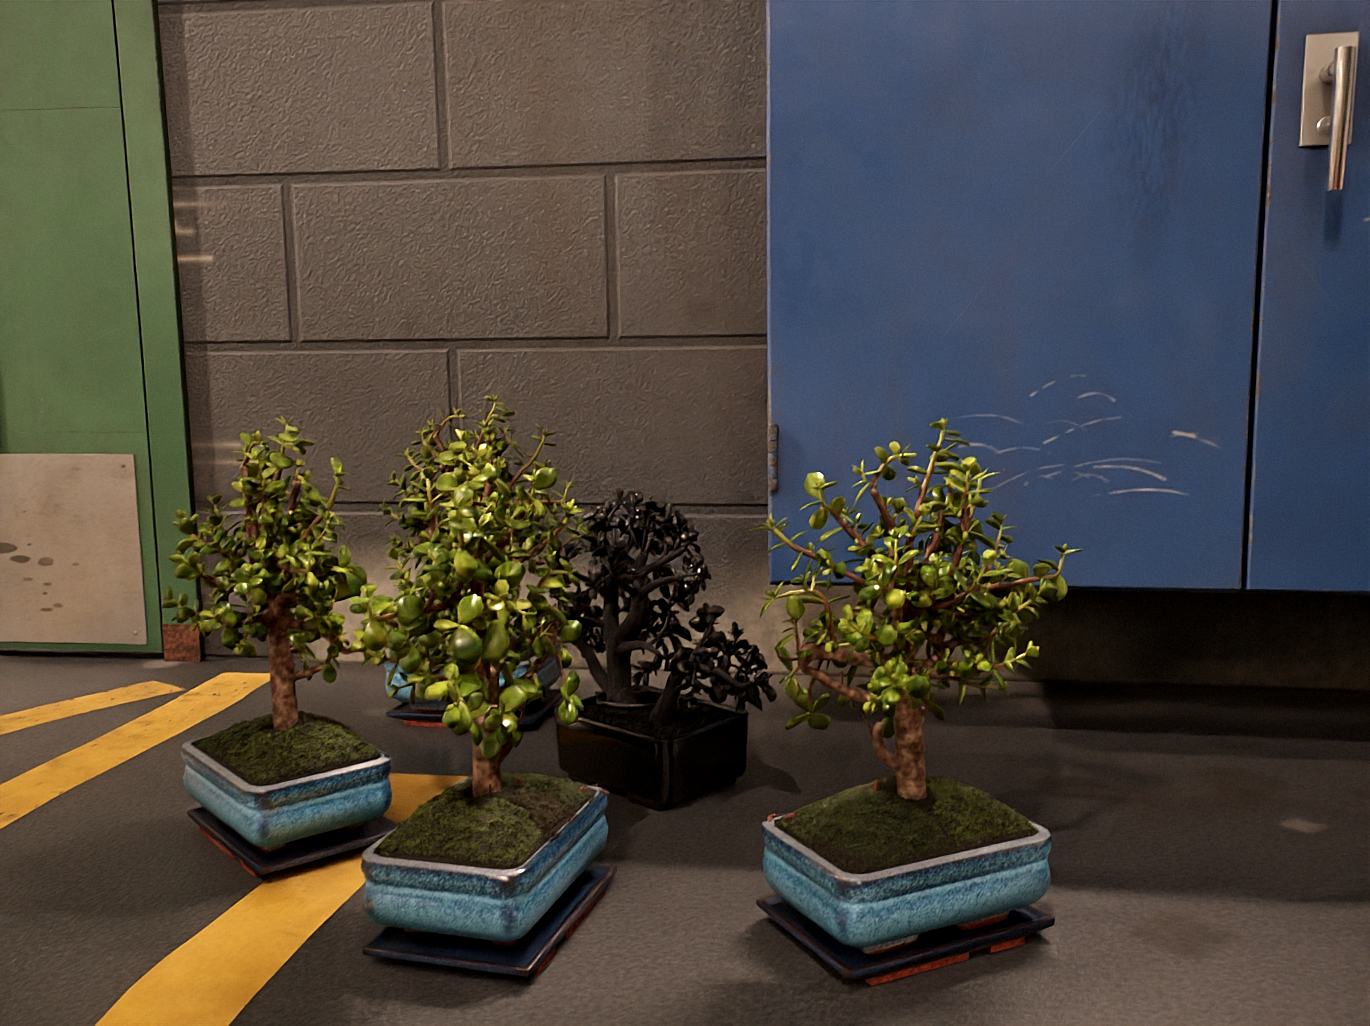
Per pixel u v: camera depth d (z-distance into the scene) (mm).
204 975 837
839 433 1187
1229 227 1110
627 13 1478
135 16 1560
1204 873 973
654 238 1508
